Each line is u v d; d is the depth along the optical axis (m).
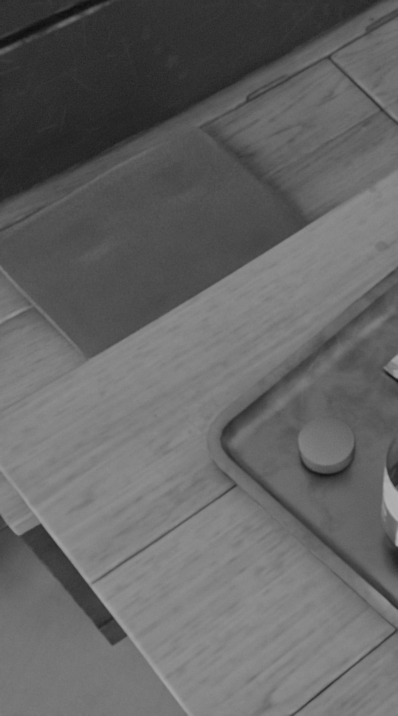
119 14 1.008
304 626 0.517
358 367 0.599
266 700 0.497
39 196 1.075
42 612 1.324
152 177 1.028
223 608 0.522
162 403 0.587
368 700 0.497
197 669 0.505
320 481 0.559
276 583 0.529
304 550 0.539
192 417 0.582
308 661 0.507
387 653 0.509
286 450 0.570
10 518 0.887
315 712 0.494
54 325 0.968
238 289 0.630
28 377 0.962
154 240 0.986
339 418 0.581
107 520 0.548
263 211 1.010
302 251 0.645
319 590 0.527
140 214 1.004
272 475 0.562
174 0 1.037
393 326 0.614
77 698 1.265
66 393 0.590
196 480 0.561
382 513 0.513
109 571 0.536
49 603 1.330
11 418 0.581
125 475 0.563
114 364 0.601
